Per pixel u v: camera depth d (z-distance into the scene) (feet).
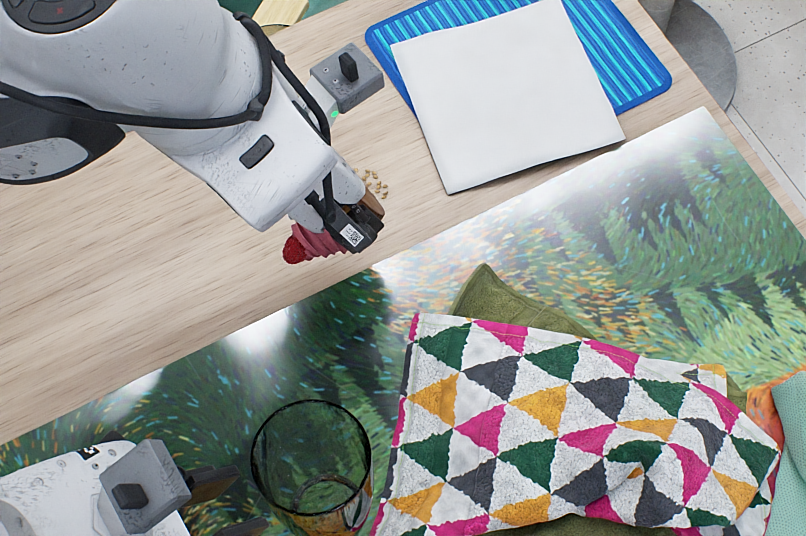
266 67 2.129
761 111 6.175
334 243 2.820
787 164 6.028
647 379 2.826
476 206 3.188
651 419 2.738
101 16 1.774
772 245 3.112
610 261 3.103
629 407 2.758
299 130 2.150
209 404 2.952
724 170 3.218
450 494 2.767
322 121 2.204
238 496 2.845
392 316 3.048
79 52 1.808
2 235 3.184
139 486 1.890
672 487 2.580
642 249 3.116
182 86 1.965
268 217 2.162
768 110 6.177
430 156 3.262
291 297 3.081
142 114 1.997
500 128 3.264
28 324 3.064
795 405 2.811
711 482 2.643
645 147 3.256
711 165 3.226
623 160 3.239
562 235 3.140
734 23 6.436
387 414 2.930
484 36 3.413
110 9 1.777
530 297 3.062
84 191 3.239
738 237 3.125
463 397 2.849
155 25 1.841
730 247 3.113
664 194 3.189
